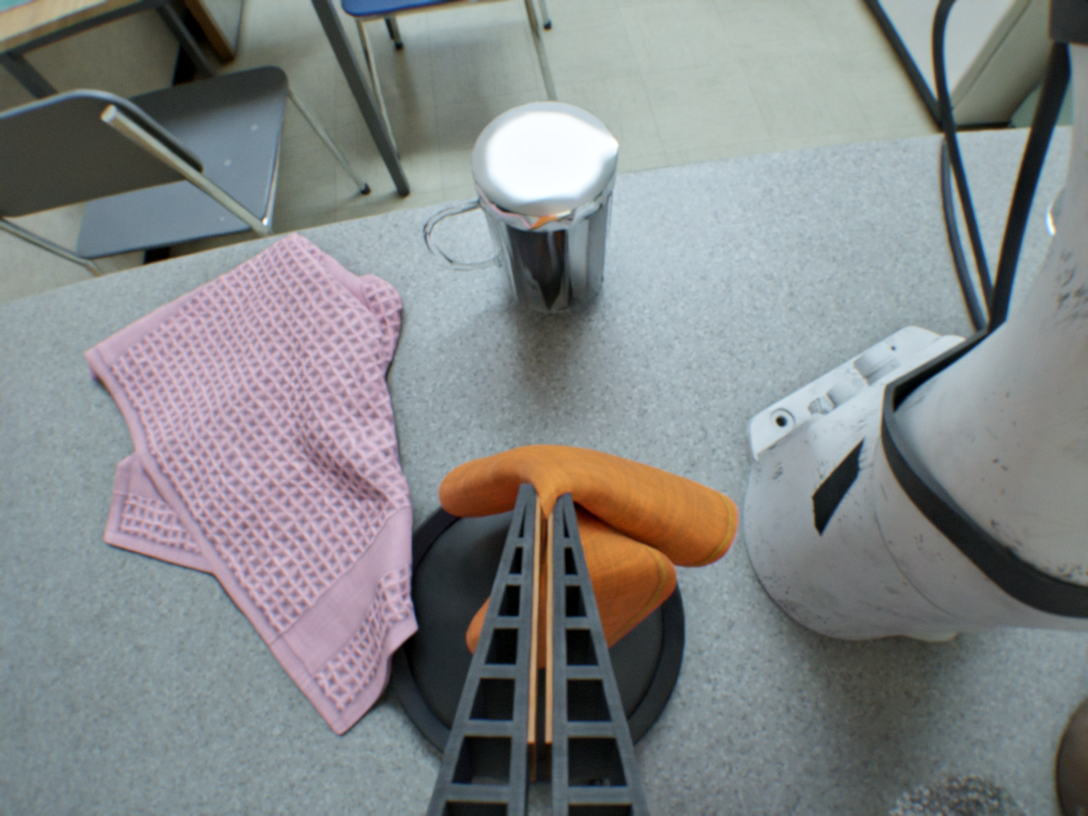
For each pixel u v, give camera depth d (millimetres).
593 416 391
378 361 386
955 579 184
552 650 100
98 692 356
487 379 404
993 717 311
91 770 339
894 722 317
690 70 1612
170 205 1030
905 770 308
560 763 82
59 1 857
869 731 317
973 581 175
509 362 407
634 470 170
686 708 331
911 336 381
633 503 158
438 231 444
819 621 324
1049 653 318
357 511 373
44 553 389
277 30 1807
